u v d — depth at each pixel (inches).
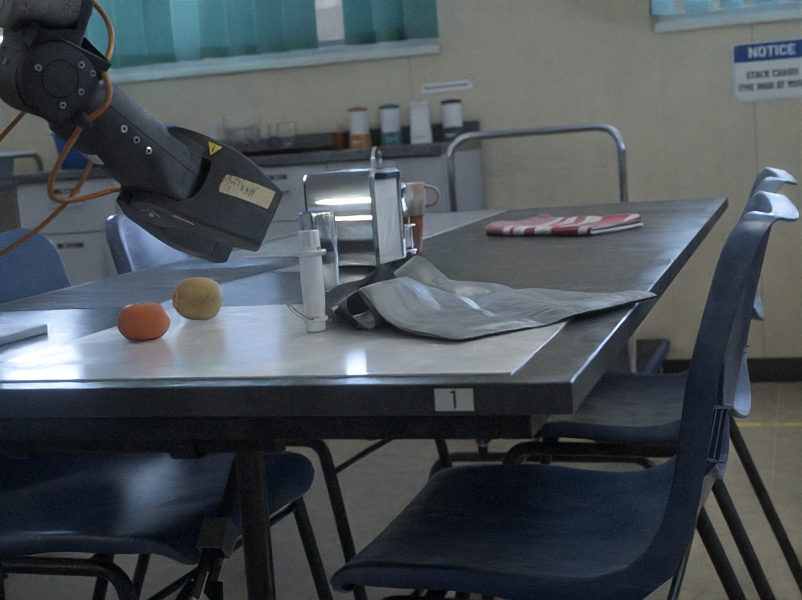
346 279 68.77
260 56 189.72
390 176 73.49
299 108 188.23
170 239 46.42
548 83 176.89
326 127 187.41
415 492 132.32
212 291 55.28
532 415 38.53
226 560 114.89
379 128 184.23
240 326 52.96
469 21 178.92
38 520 69.27
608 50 173.85
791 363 172.43
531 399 37.18
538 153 178.69
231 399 40.07
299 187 167.70
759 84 168.58
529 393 37.17
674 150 173.15
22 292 78.51
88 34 193.77
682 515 50.41
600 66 174.47
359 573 55.05
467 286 55.86
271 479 72.24
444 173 162.43
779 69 167.58
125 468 78.29
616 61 173.74
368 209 71.71
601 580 51.83
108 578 61.21
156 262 94.34
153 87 194.73
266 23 183.76
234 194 44.96
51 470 76.02
